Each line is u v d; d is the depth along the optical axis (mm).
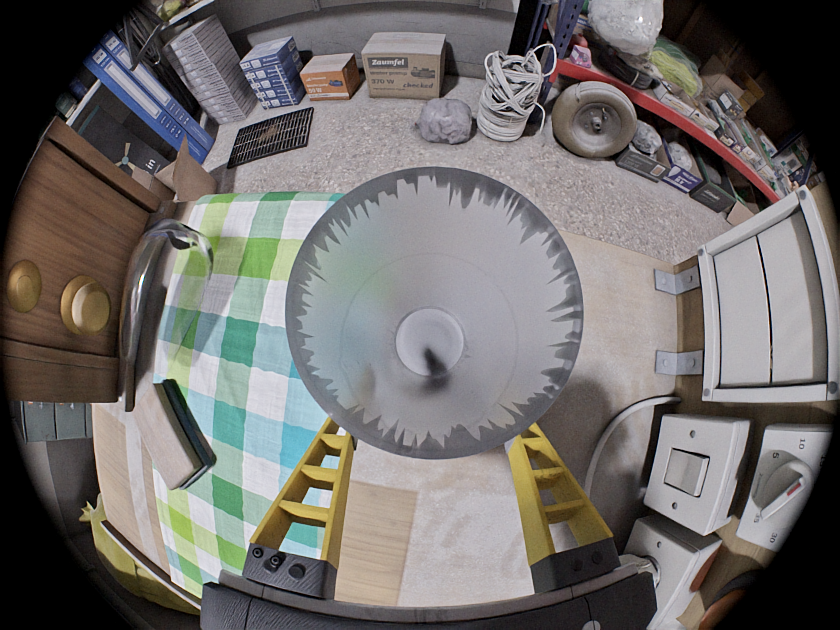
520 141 1140
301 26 892
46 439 353
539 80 713
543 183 1097
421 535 195
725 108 634
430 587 184
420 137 1142
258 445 208
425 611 51
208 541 185
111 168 146
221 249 239
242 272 235
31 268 73
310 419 212
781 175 654
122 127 684
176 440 180
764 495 57
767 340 98
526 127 1159
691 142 991
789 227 72
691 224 1078
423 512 199
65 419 507
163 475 172
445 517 198
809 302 58
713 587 62
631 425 208
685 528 124
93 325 146
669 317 225
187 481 187
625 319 225
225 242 240
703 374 175
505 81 767
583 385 216
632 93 760
